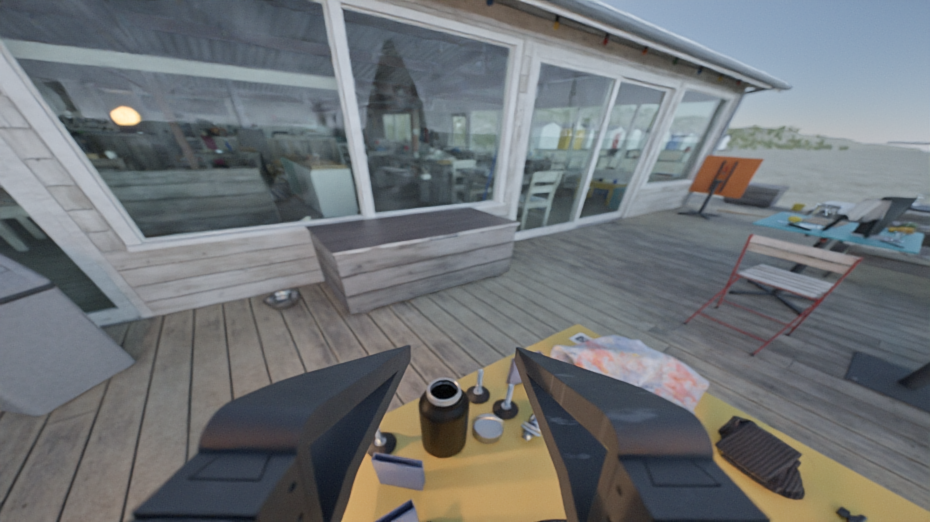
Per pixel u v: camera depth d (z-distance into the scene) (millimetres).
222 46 4204
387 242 1741
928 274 2381
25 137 1228
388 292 1933
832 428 1277
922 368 1457
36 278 1117
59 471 1015
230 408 63
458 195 5719
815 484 473
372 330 1787
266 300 1983
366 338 1717
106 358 1351
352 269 1692
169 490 51
